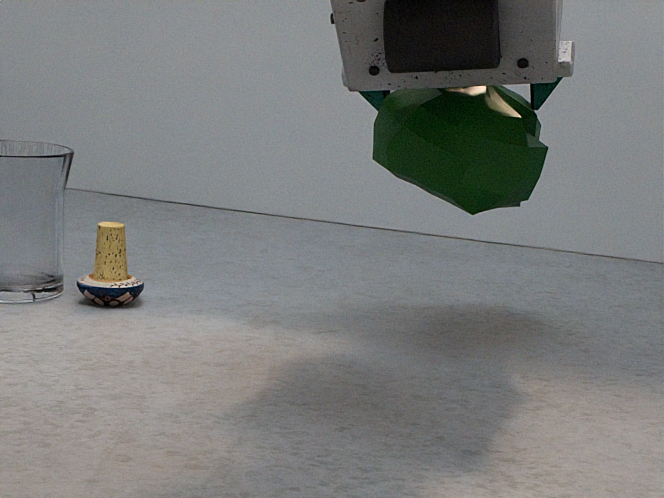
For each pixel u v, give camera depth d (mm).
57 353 765
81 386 706
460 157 758
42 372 727
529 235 1157
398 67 729
